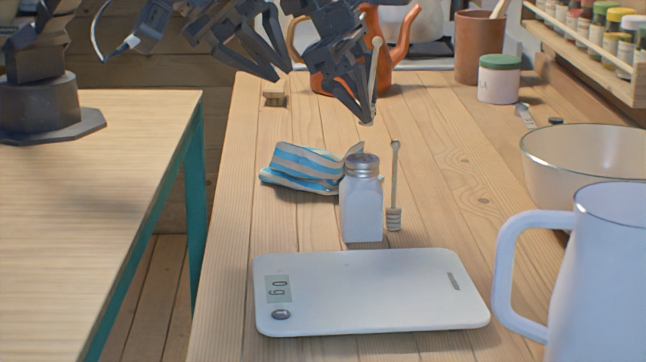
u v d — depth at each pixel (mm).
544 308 898
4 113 1439
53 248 1046
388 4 1018
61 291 945
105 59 906
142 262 3034
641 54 1204
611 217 755
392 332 842
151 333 2593
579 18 1443
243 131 1446
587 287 691
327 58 1010
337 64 1050
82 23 2980
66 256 1026
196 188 1754
